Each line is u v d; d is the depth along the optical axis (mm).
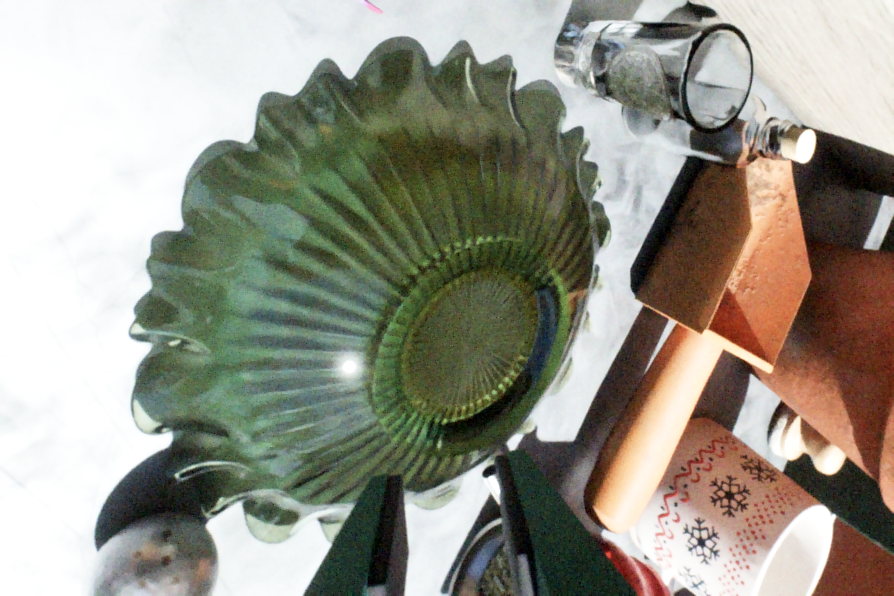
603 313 395
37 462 229
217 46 236
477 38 302
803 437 543
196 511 267
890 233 801
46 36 206
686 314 364
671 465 442
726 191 385
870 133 439
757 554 389
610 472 378
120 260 232
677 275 379
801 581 440
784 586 443
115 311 234
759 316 426
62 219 219
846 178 548
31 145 209
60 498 235
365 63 272
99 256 227
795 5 327
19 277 215
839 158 519
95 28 213
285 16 249
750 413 530
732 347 374
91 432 237
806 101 440
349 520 88
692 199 400
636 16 361
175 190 238
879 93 375
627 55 286
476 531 367
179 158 236
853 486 715
